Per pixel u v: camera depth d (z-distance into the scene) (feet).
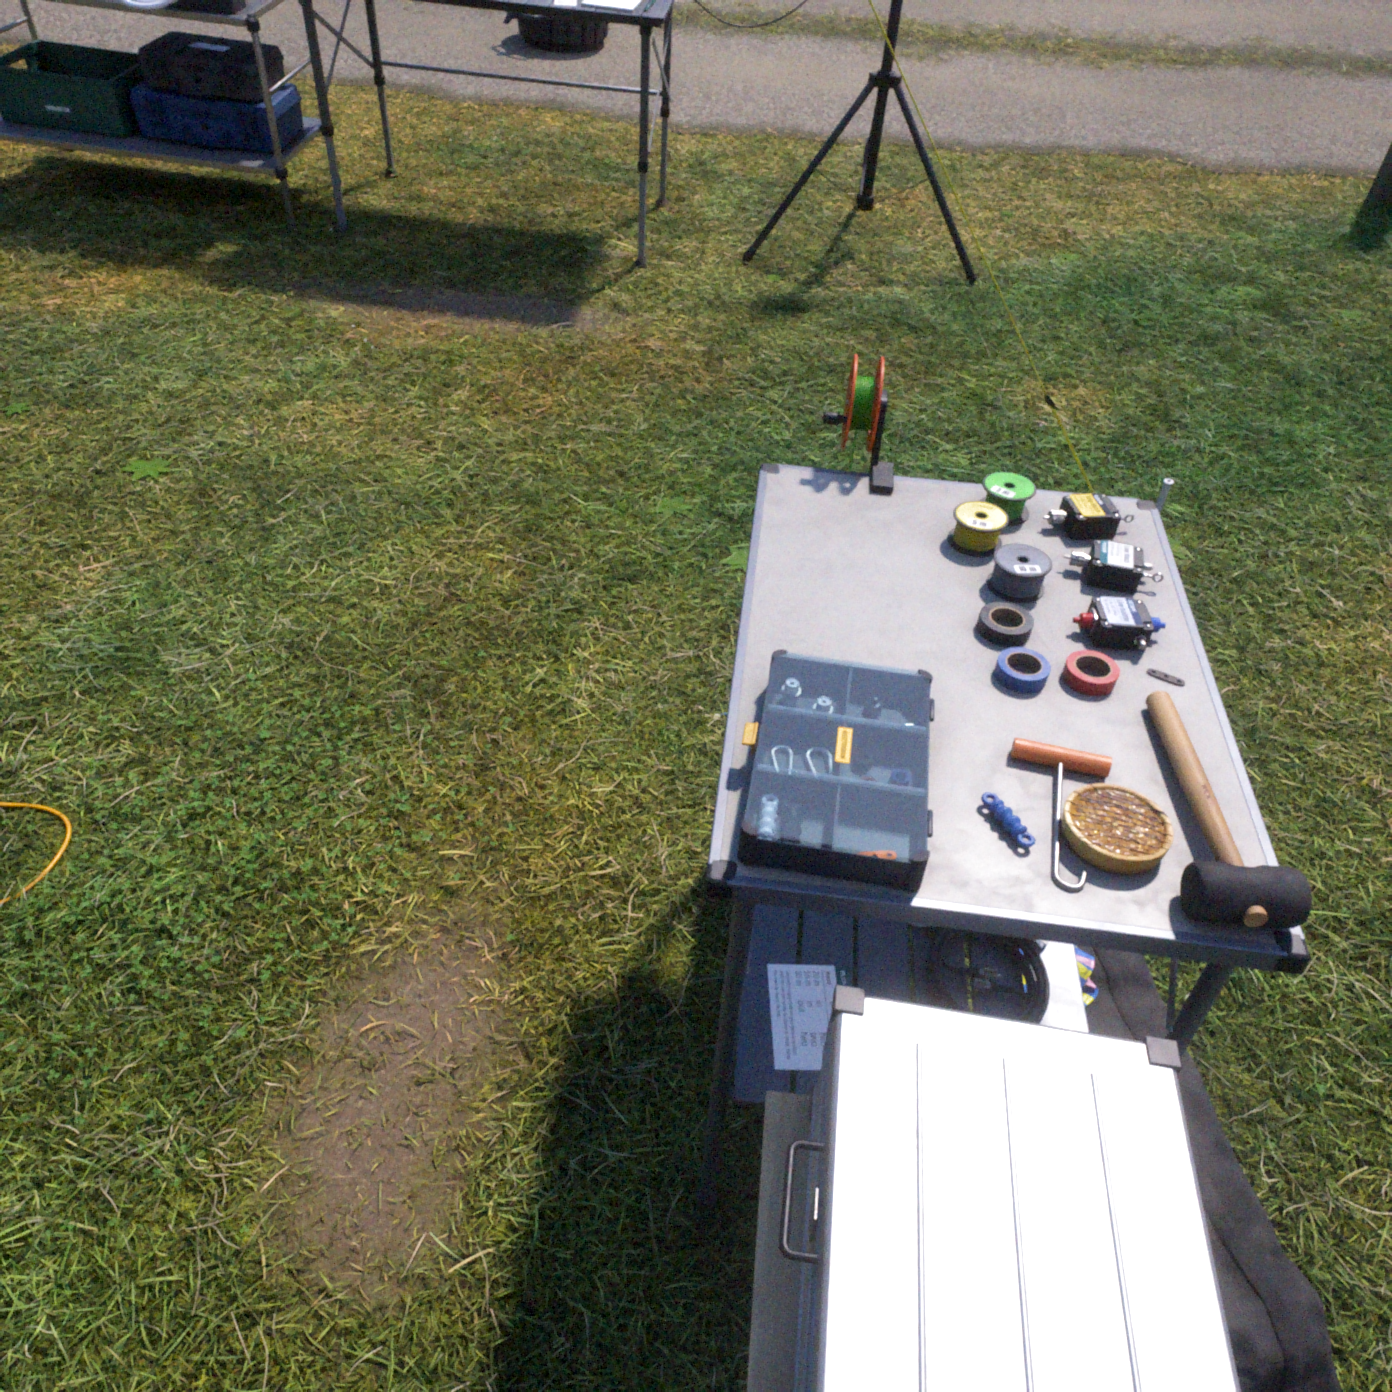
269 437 9.815
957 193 15.009
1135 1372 2.881
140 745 7.151
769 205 14.226
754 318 12.070
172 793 6.844
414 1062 5.699
